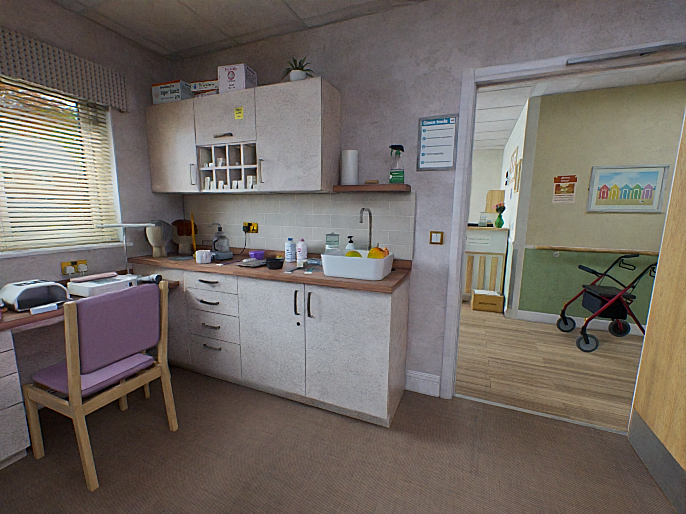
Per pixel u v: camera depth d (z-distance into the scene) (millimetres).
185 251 2684
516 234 3601
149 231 2378
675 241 1473
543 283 3566
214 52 2475
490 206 5272
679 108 2920
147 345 1627
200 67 2550
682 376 1355
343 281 1710
